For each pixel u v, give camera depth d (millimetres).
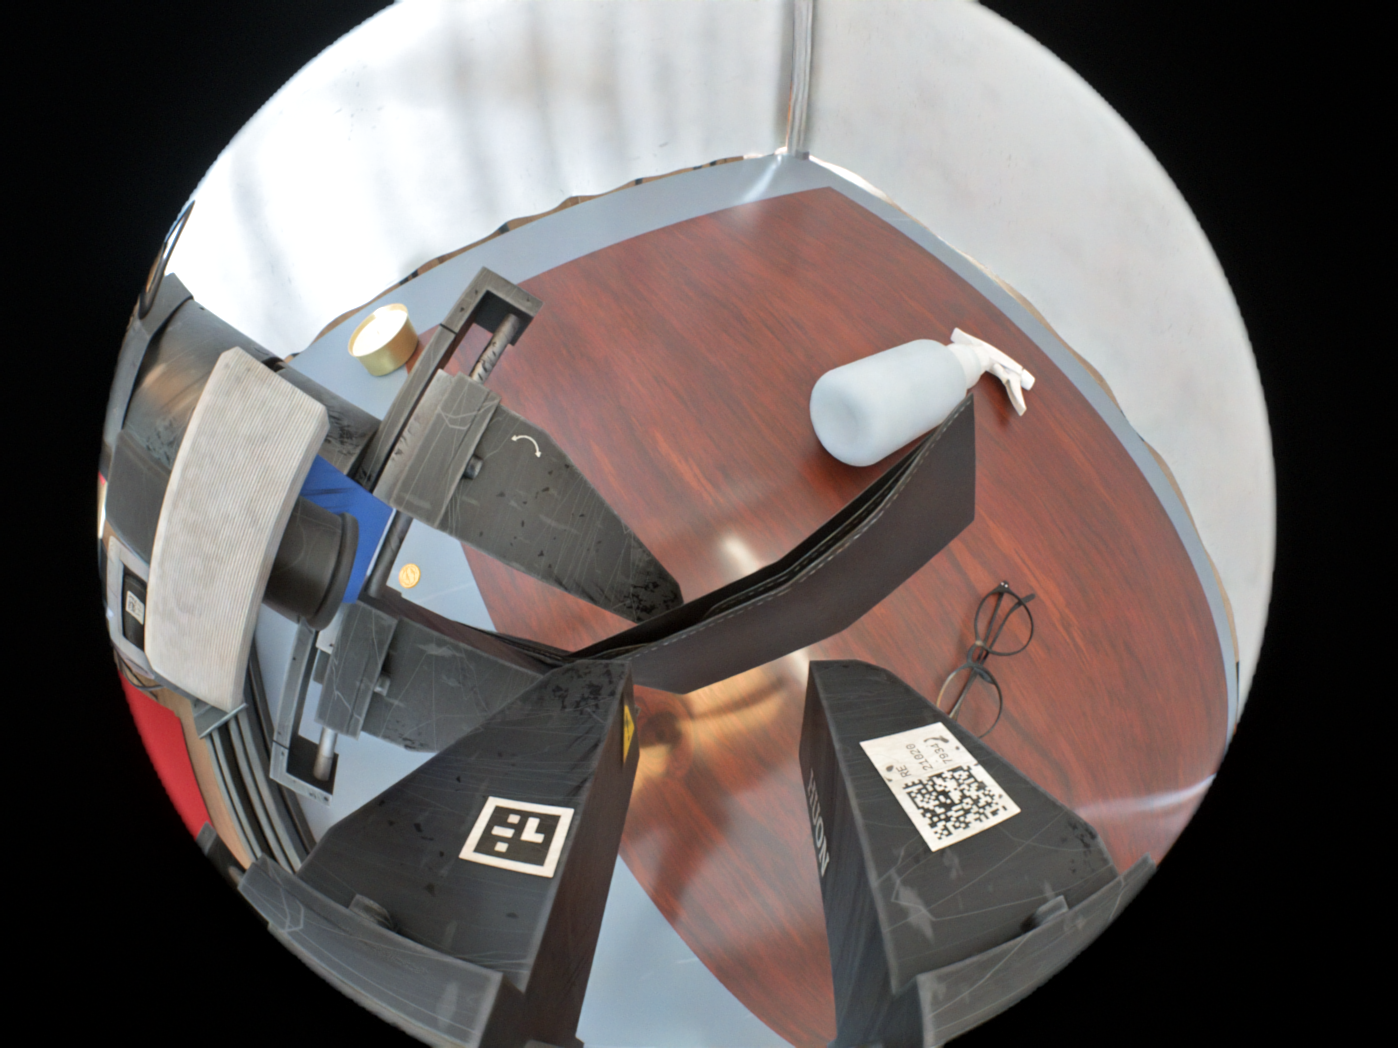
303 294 458
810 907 241
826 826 65
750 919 240
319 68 170
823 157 655
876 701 77
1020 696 295
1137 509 357
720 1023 193
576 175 578
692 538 363
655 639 139
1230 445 248
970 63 287
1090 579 330
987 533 356
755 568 352
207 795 729
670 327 462
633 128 546
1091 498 366
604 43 390
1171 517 351
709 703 311
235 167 202
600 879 59
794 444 397
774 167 641
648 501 378
